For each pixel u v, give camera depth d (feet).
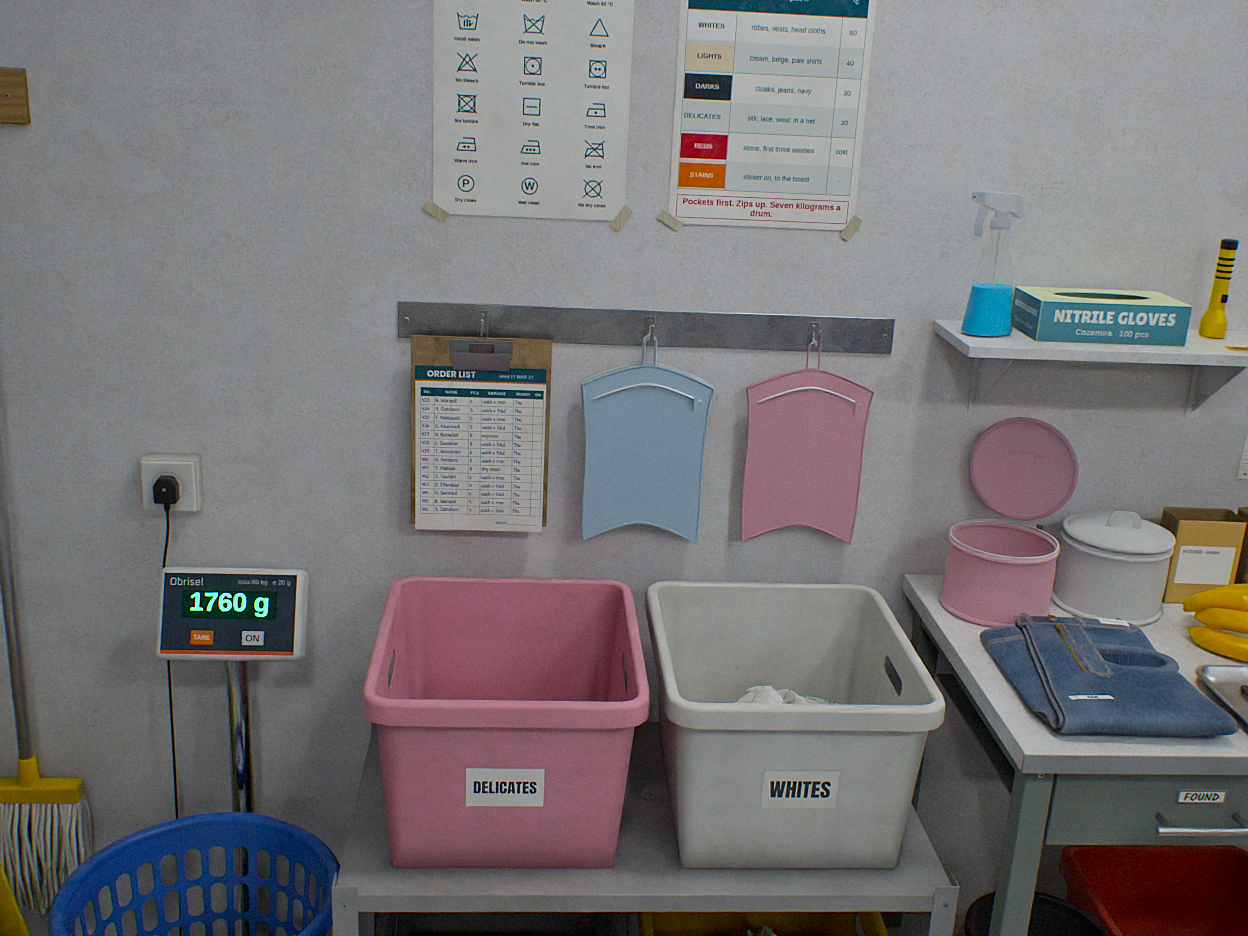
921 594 7.237
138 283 6.741
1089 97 6.767
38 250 6.655
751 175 6.774
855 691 7.372
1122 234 7.007
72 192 6.577
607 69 6.560
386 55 6.472
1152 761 5.695
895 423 7.259
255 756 7.642
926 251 6.965
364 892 6.051
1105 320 6.654
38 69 6.385
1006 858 6.004
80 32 6.345
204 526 7.178
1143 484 7.476
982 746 6.740
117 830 7.735
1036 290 6.875
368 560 7.305
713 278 6.934
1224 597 6.750
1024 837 5.897
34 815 7.353
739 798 6.193
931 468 7.357
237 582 6.941
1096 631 6.627
